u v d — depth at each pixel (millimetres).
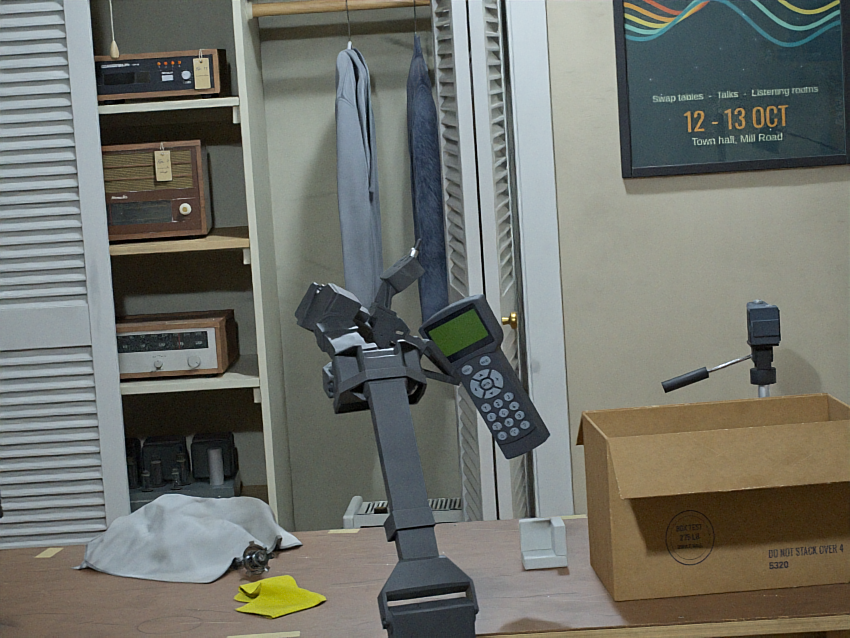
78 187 4705
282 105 5409
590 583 2809
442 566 2286
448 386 5489
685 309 4653
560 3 4577
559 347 4649
